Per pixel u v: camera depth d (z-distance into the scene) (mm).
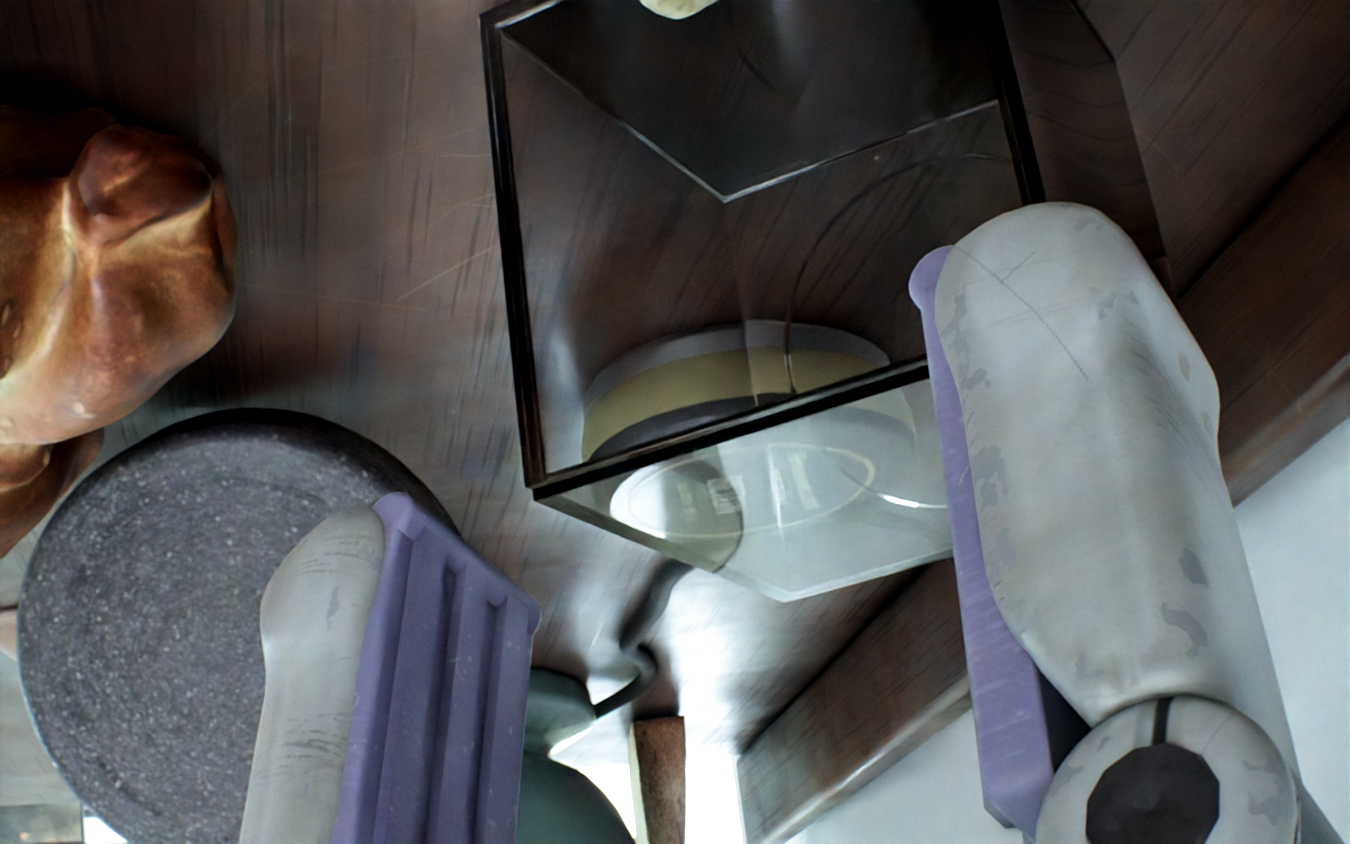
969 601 91
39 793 762
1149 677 82
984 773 85
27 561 480
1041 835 80
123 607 382
